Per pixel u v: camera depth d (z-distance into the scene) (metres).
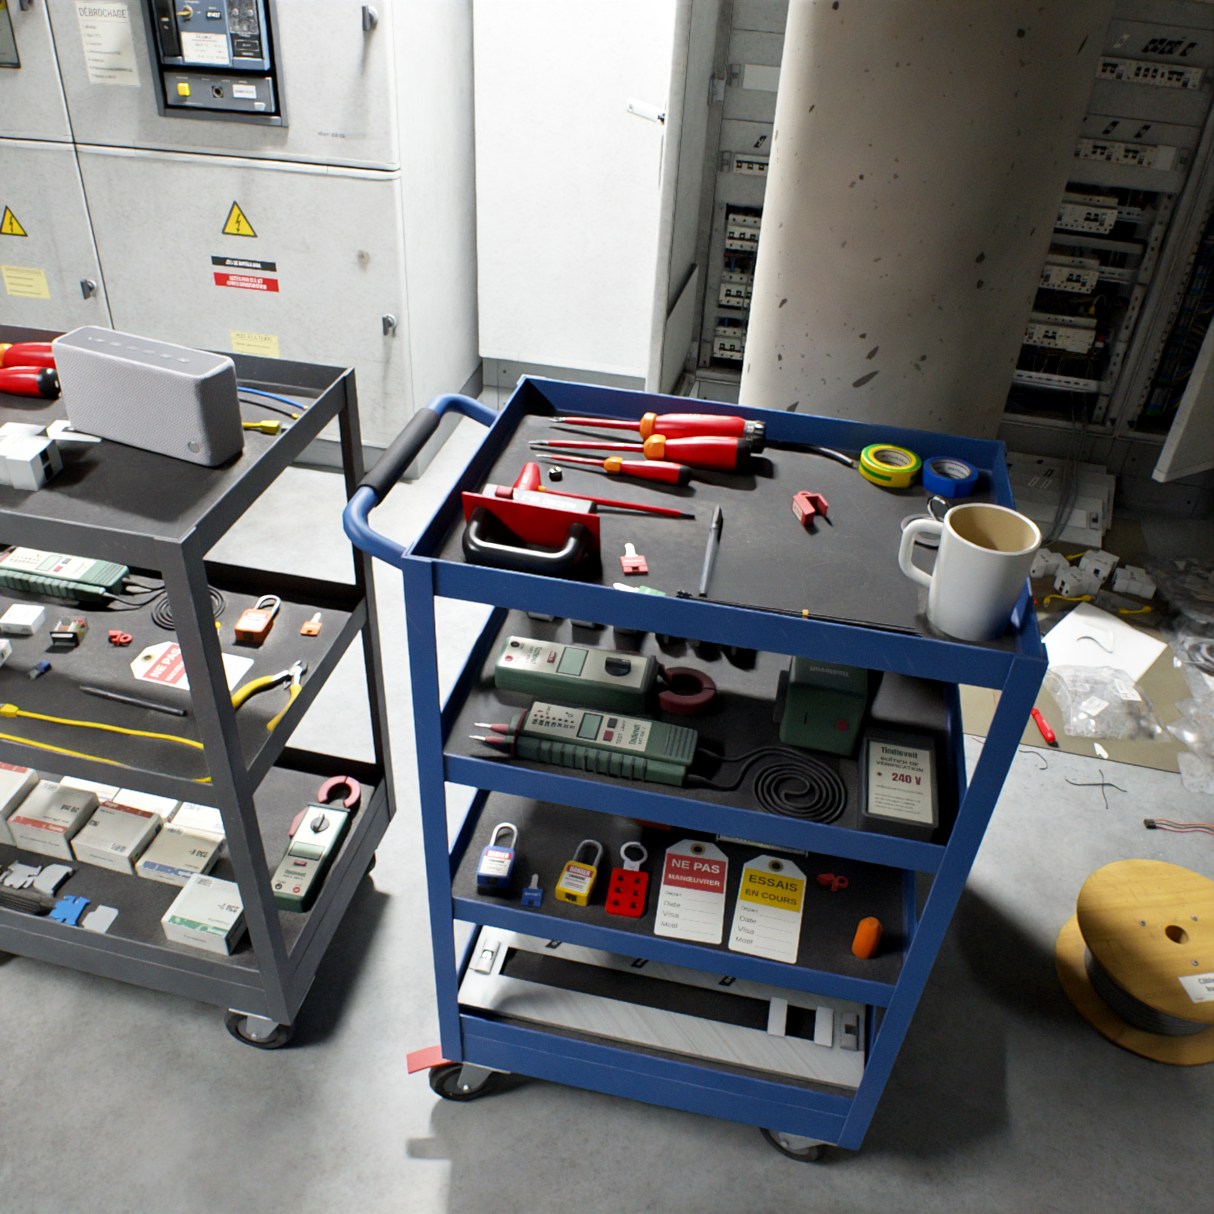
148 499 1.076
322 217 2.423
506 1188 1.376
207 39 2.225
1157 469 2.596
